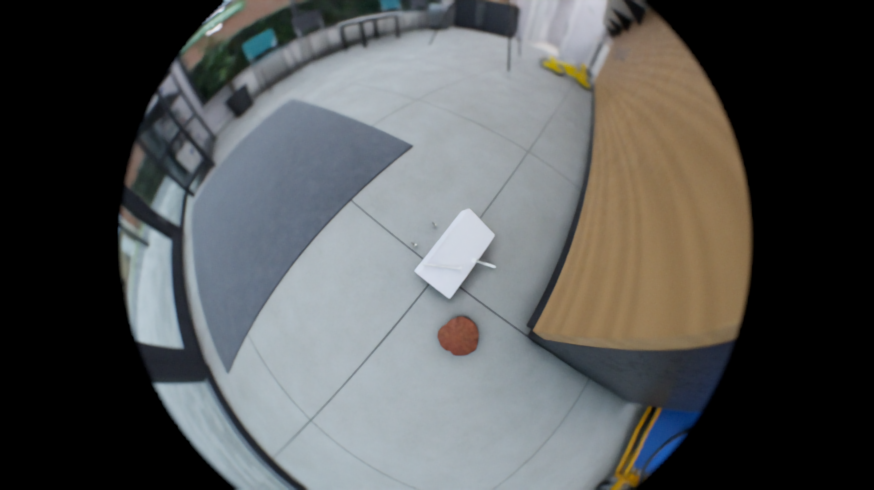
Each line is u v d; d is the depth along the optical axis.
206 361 0.252
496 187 0.560
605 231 0.275
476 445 0.284
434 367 0.374
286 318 0.392
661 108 0.120
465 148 0.622
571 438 0.253
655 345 0.077
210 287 0.381
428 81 0.858
